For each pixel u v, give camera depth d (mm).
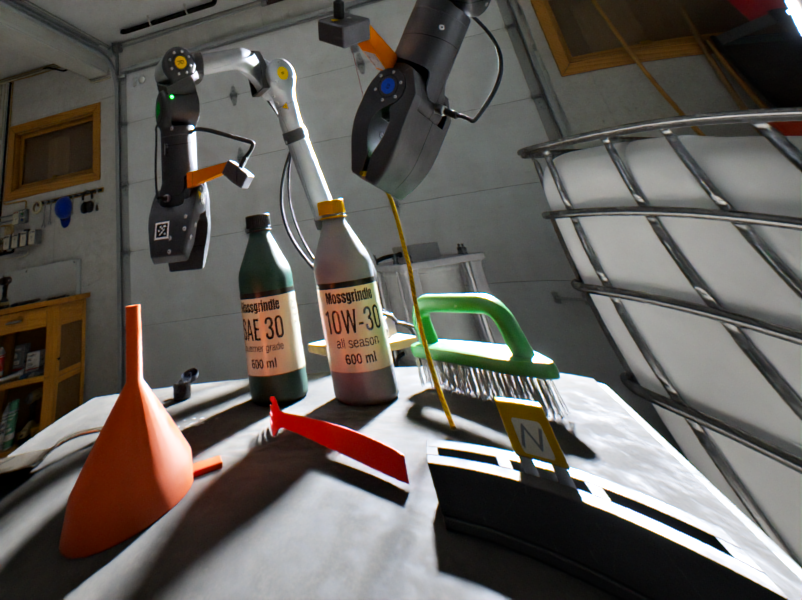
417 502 405
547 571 364
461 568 355
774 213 1579
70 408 3966
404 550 364
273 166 4222
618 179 1802
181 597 362
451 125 3845
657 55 3596
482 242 3528
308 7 4666
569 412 550
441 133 569
